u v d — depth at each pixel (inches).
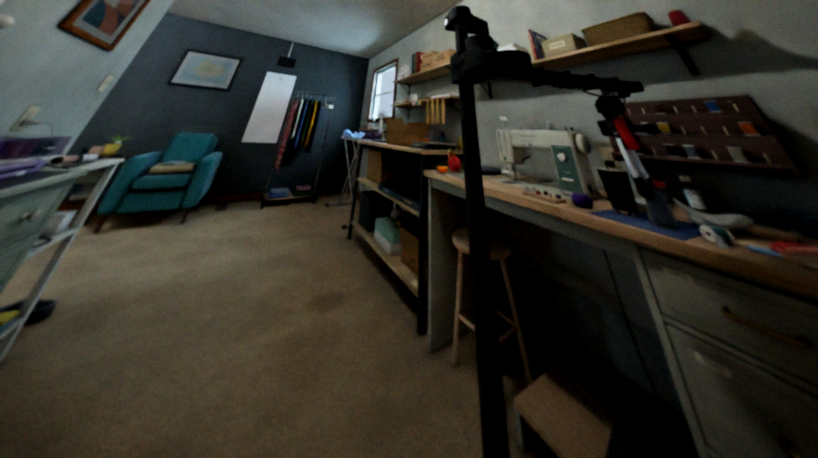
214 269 59.91
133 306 46.64
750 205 30.26
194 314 45.58
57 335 39.61
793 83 30.18
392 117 120.39
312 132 132.94
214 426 28.96
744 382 17.35
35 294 37.66
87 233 74.32
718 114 32.73
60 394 31.32
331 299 51.78
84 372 34.17
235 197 113.27
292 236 80.54
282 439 28.13
